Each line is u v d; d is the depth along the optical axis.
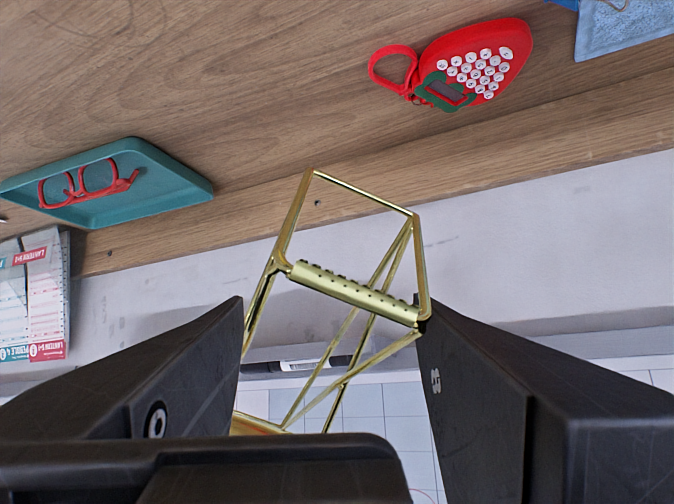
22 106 0.387
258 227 0.530
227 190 0.561
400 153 0.470
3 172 0.494
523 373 0.072
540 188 0.414
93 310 0.650
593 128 0.391
